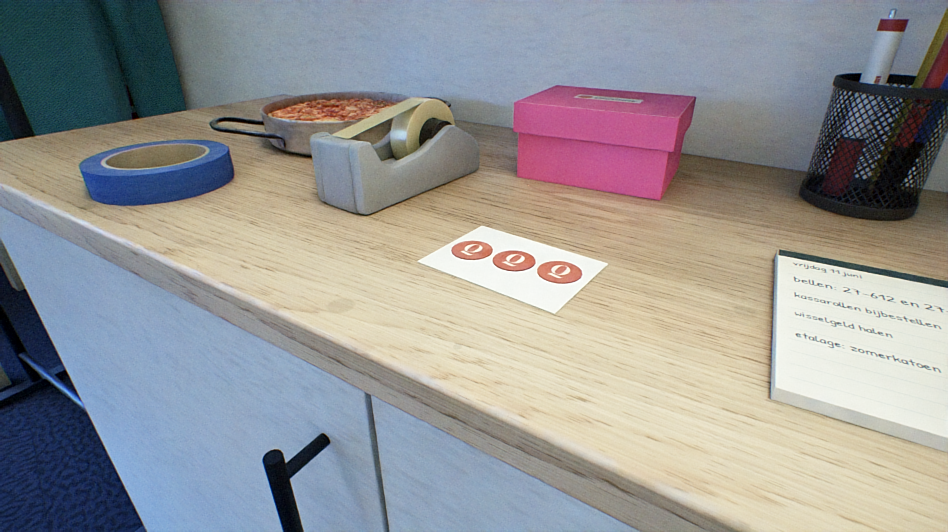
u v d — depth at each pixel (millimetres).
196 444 500
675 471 180
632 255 330
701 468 181
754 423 200
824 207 402
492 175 476
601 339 249
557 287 291
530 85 619
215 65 936
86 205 401
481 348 242
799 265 305
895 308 263
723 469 181
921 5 410
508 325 259
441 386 220
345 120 543
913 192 405
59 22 802
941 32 373
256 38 847
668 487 175
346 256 326
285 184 449
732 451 188
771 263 322
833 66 456
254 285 292
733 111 513
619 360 234
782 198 427
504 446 211
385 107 603
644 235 358
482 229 363
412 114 420
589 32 557
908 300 270
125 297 439
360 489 342
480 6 612
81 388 674
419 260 320
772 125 499
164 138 589
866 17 431
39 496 1174
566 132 428
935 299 271
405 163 402
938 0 404
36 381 1493
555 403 209
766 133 505
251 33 849
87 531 1099
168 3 936
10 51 771
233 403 403
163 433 548
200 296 313
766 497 171
